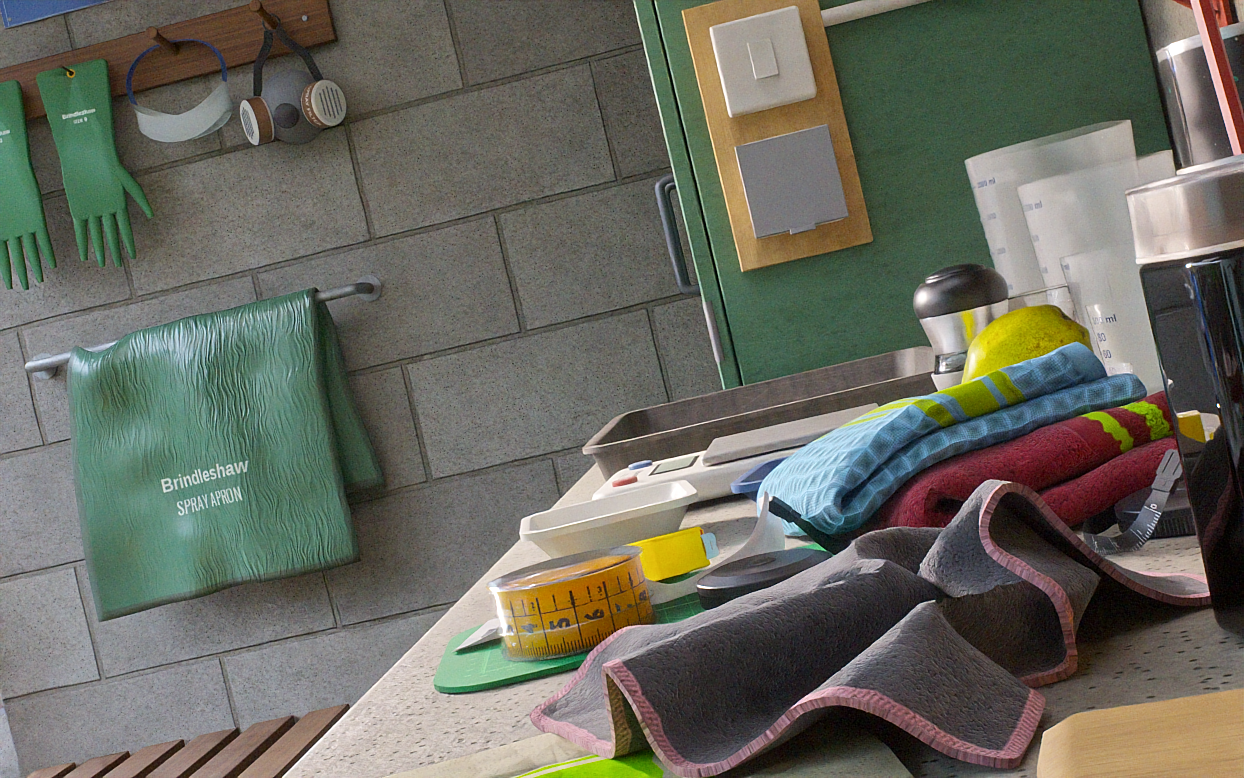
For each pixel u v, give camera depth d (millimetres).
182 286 2580
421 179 2537
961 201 1530
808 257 1545
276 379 2479
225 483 2477
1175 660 400
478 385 2544
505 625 586
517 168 2522
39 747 2638
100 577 2523
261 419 2485
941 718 356
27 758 2641
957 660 371
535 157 2519
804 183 1482
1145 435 602
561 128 2513
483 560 2556
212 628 2602
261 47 2528
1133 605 465
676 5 1546
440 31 2523
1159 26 1474
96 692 2625
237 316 2490
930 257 1535
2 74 2569
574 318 2525
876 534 539
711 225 1552
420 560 2565
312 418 2477
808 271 1546
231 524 2487
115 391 2500
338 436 2531
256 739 2463
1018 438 612
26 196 2538
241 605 2596
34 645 2631
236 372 2488
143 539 2530
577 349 2527
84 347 2600
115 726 2625
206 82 2561
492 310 2536
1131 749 215
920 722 352
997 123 1523
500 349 2538
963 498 598
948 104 1527
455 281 2539
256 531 2479
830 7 1533
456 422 2550
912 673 363
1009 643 412
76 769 2561
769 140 1483
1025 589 414
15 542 2626
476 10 2517
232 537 2492
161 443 2507
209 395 2477
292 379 2474
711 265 1555
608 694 410
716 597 584
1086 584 418
